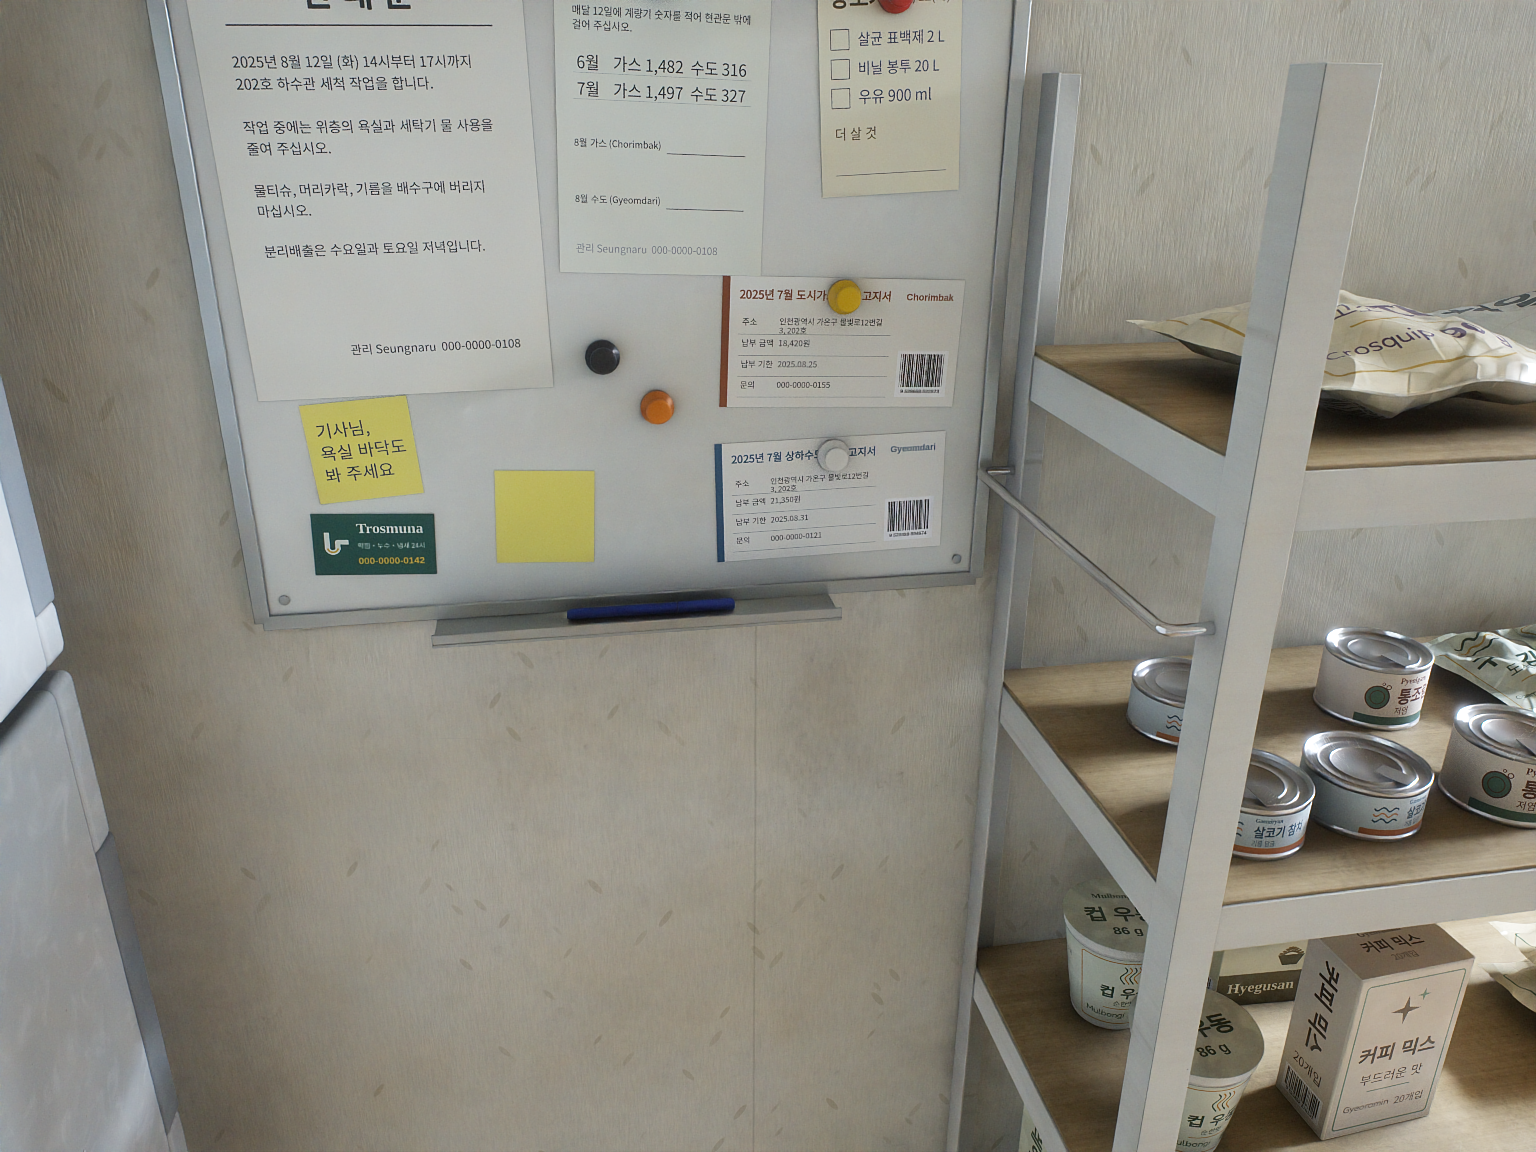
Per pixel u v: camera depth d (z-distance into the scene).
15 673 0.714
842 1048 1.194
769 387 0.906
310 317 0.825
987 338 0.925
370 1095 1.106
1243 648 0.665
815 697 1.031
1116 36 0.866
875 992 1.174
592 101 0.807
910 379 0.925
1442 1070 1.017
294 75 0.768
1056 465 0.989
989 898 1.139
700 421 0.907
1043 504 1.001
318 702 0.947
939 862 1.126
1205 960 0.753
